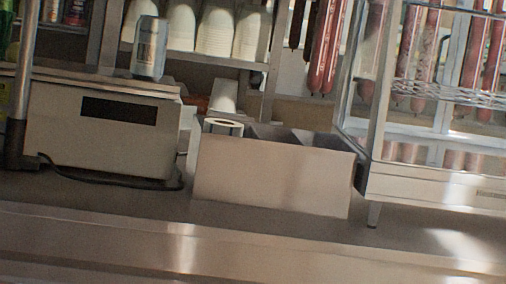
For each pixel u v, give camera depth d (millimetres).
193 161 2087
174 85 2081
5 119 2046
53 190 1931
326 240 1900
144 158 2090
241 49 3611
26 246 1857
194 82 4267
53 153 2068
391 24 1997
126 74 2233
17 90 1998
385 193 2012
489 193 2035
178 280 1884
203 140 2021
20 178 1978
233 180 2041
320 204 2069
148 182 2118
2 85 2050
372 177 2003
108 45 3523
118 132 2075
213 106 3648
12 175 1990
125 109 2080
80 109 2067
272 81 3587
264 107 3600
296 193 2059
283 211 2063
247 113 4330
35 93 2058
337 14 3633
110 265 1875
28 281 1854
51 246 1862
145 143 2085
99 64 3531
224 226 1881
